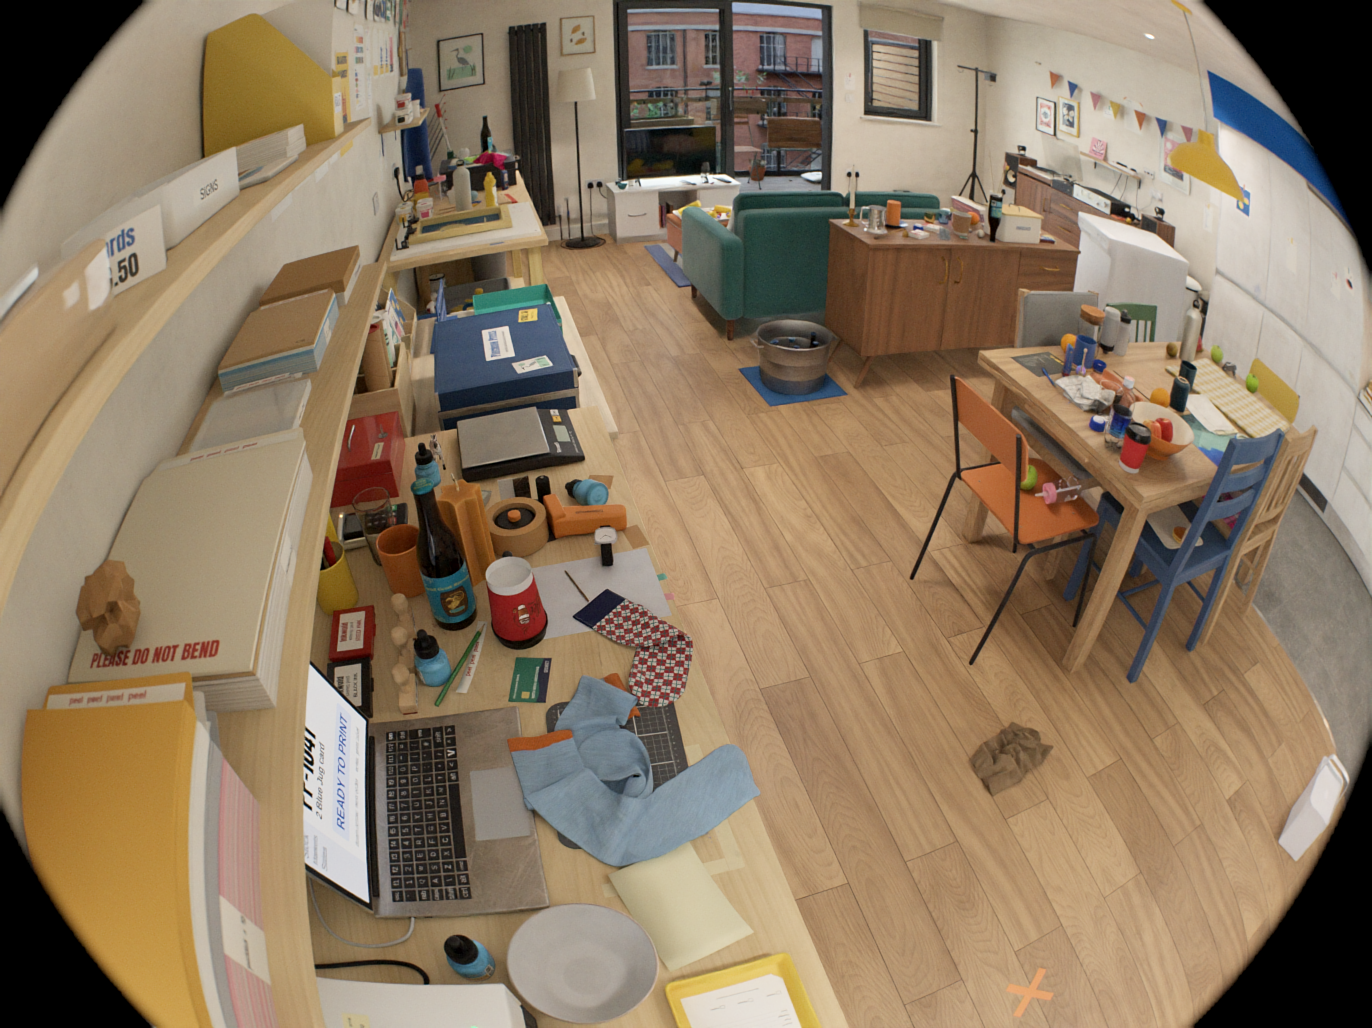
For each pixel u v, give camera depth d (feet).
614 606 3.889
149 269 1.238
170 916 0.765
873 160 19.831
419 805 2.854
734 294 12.758
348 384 3.020
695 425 11.095
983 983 4.386
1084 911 4.723
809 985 2.230
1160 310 11.748
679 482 9.950
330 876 2.243
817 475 10.026
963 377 12.394
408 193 12.770
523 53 15.538
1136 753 6.025
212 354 3.184
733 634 7.769
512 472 4.857
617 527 4.341
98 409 0.819
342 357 3.260
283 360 3.072
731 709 6.980
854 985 4.594
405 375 5.810
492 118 16.651
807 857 5.642
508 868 2.638
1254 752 5.557
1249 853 4.464
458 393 5.475
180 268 1.228
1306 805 3.897
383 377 5.244
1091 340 7.266
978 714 6.729
